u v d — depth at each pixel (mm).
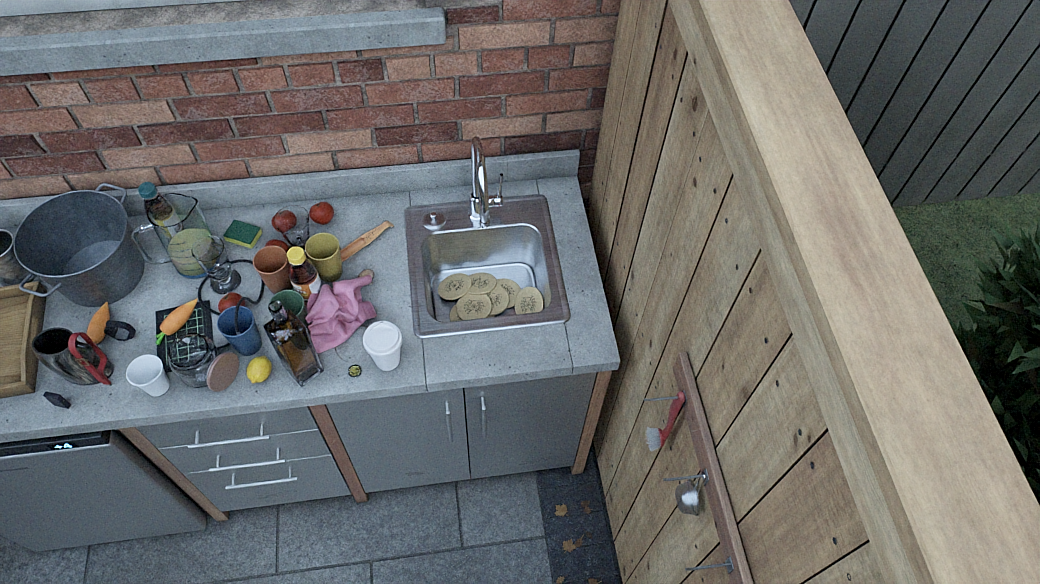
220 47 1690
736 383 1304
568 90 1997
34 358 1858
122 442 1970
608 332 1968
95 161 1958
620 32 1802
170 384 1856
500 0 1736
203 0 1700
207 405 1830
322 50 1735
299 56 1777
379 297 2002
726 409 1366
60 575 2489
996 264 1870
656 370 1797
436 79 1899
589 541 2598
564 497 2674
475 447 2357
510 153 2158
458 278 2217
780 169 1019
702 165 1352
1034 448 1737
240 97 1853
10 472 1945
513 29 1800
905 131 2967
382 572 2525
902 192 3314
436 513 2631
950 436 827
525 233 2168
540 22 1796
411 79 1891
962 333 2123
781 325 1106
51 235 1956
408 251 2076
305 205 2151
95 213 1985
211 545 2553
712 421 1447
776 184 1007
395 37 1734
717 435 1428
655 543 1984
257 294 1995
